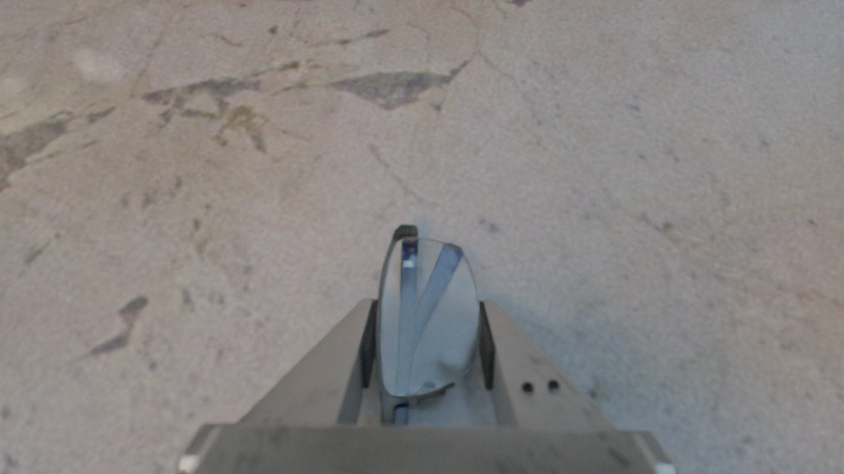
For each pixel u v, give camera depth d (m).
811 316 0.181
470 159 0.207
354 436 0.072
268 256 0.188
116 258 0.186
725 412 0.167
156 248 0.188
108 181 0.200
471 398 0.168
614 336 0.177
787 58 0.233
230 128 0.212
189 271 0.185
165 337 0.174
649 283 0.186
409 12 0.242
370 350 0.145
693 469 0.160
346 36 0.234
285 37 0.234
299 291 0.182
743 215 0.198
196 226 0.192
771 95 0.224
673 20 0.242
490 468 0.066
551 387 0.114
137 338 0.174
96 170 0.202
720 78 0.228
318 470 0.066
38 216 0.193
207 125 0.212
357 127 0.213
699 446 0.163
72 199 0.196
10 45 0.229
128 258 0.186
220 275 0.184
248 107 0.216
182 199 0.197
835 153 0.211
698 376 0.172
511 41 0.235
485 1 0.246
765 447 0.163
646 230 0.195
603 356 0.174
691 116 0.218
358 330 0.143
